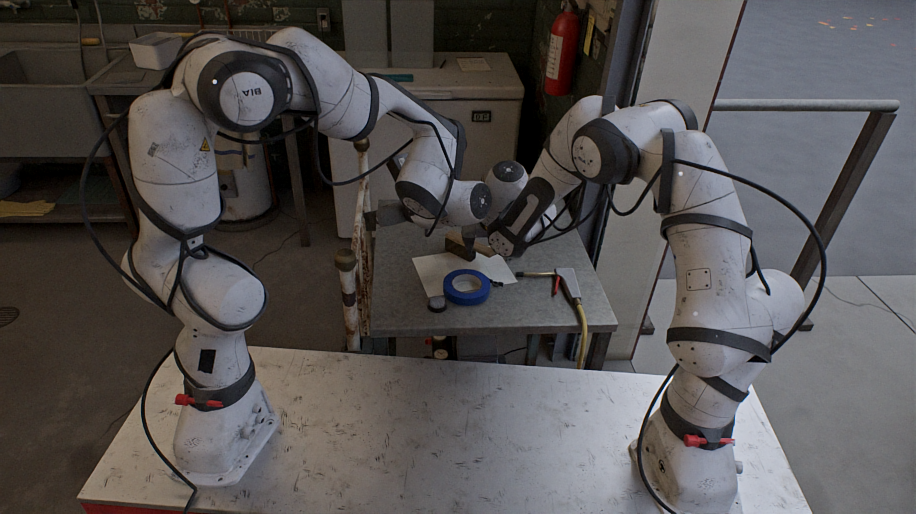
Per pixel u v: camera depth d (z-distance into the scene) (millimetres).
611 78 1719
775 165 3947
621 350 2372
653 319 2622
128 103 2830
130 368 2298
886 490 1949
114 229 3092
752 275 886
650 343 2495
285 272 2829
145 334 2455
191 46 765
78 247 2951
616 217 1967
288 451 1048
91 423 2081
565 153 1024
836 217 2384
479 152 2762
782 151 4134
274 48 772
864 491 1944
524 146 3306
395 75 2617
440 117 1037
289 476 1007
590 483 1012
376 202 2895
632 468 1039
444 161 1035
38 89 2430
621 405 1155
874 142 2180
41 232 3051
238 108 716
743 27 6985
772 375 2362
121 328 2481
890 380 2357
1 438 2020
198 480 986
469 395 1165
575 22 2111
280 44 789
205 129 785
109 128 793
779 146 4203
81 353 2357
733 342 784
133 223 2898
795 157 4059
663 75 1673
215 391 980
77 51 2837
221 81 698
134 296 2653
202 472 993
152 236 813
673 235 853
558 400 1161
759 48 6264
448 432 1091
